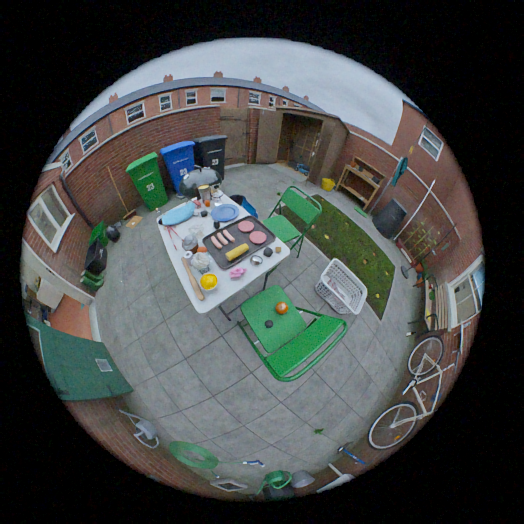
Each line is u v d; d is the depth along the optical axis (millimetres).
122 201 1612
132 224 1813
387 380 748
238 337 1144
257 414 757
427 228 1160
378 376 825
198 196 934
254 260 666
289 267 1537
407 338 1006
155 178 1550
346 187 2566
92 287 1044
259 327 788
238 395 861
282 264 1551
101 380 367
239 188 2369
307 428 623
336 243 1746
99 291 1156
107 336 896
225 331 1163
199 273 648
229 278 645
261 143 2591
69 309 797
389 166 1349
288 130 2592
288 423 686
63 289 478
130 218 1935
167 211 894
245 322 1217
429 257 1323
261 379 954
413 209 1366
